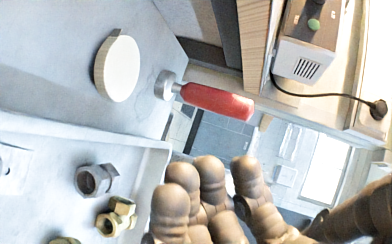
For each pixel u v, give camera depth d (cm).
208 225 9.2
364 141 52.2
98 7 16.9
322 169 394.4
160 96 31.6
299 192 396.1
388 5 48.8
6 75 11.5
